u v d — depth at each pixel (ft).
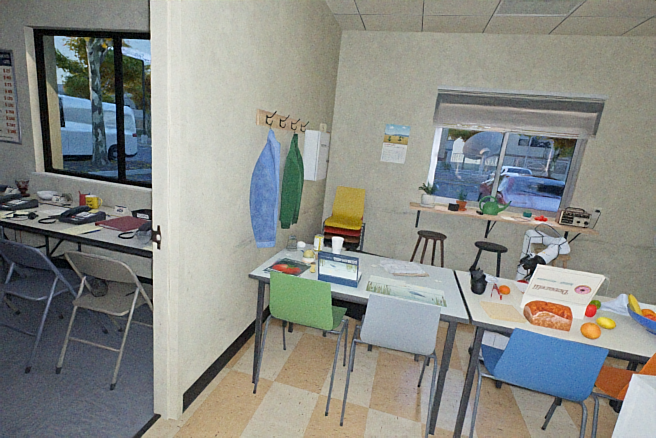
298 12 8.304
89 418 5.656
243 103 6.405
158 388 5.765
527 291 5.899
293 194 8.884
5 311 8.435
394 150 12.829
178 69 4.579
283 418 6.060
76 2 9.171
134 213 9.154
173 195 4.972
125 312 6.409
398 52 12.168
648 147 10.841
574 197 11.428
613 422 6.849
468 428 6.285
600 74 10.804
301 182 9.368
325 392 6.804
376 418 6.284
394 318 5.445
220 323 6.852
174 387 5.668
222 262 6.551
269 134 7.306
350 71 12.706
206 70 5.183
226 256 6.667
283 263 6.854
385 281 6.526
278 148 7.328
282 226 8.951
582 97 10.882
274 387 6.793
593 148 11.216
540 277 5.678
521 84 11.394
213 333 6.636
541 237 7.357
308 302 5.939
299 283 5.797
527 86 11.362
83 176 10.527
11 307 8.178
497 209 11.783
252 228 7.628
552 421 6.691
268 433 5.720
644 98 10.637
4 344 7.240
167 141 4.769
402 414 6.447
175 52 4.544
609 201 11.379
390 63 12.303
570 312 5.286
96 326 8.199
